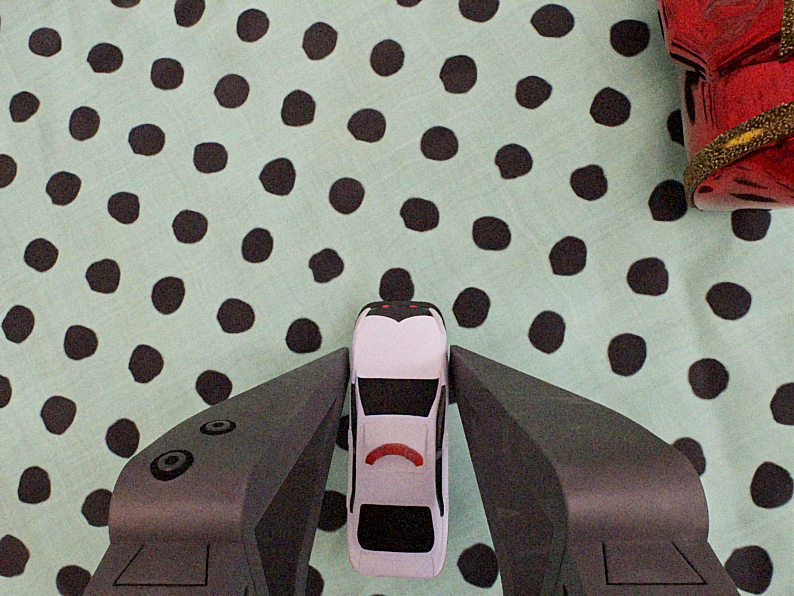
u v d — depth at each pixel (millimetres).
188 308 163
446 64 162
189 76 170
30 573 161
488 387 105
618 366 150
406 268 158
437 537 131
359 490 129
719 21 120
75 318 166
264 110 166
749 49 114
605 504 68
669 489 68
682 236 151
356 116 163
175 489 71
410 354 138
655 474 69
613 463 71
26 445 164
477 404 114
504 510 105
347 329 158
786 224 149
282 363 159
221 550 69
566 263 154
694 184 129
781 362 146
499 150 158
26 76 175
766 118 112
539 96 158
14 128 174
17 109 175
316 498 112
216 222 165
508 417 91
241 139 166
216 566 67
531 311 153
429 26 164
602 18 159
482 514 150
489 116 159
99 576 67
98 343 165
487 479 111
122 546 70
